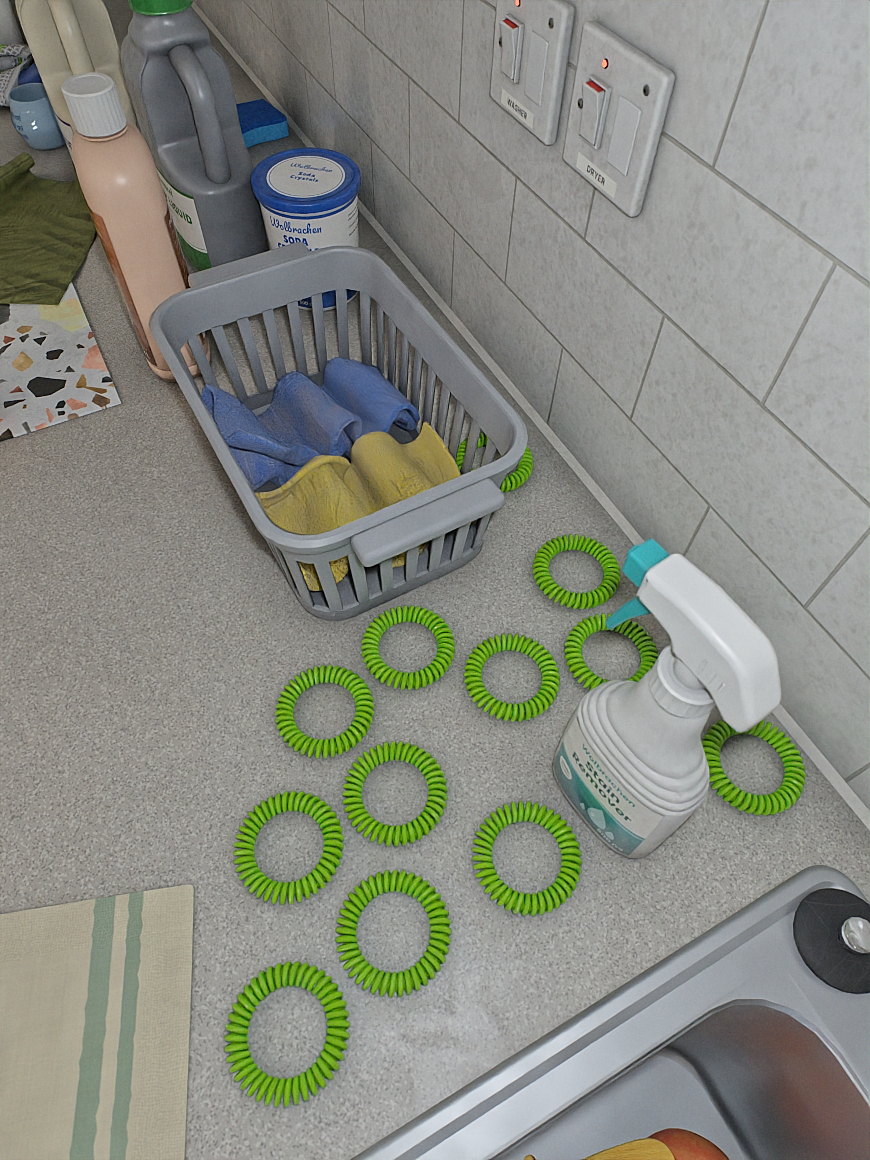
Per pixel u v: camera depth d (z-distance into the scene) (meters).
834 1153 0.485
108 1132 0.418
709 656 0.319
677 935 0.479
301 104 0.995
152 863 0.499
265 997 0.456
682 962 0.467
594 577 0.632
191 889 0.488
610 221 0.526
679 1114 0.618
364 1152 0.414
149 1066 0.435
